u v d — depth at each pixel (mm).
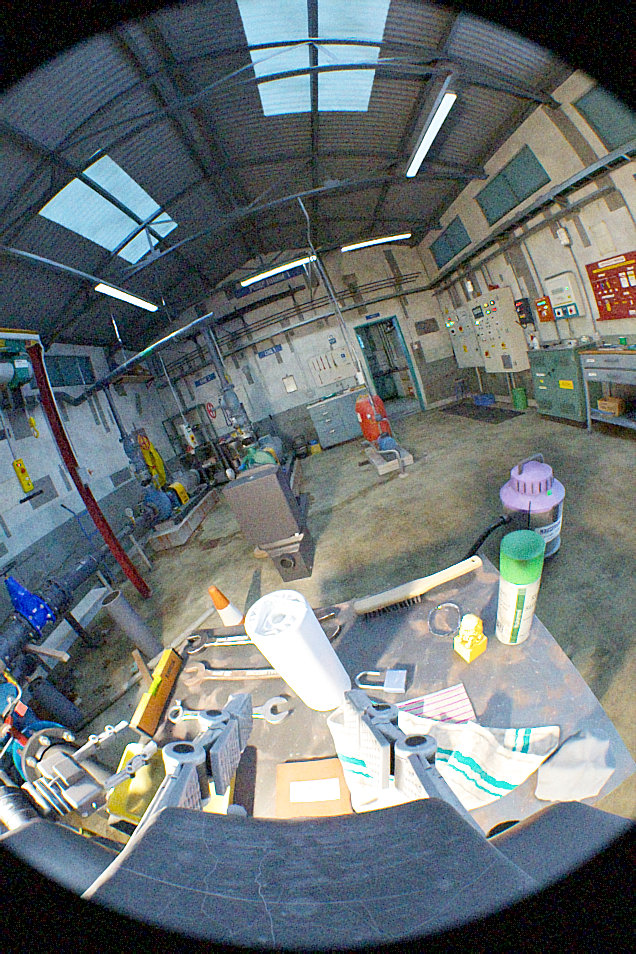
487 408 3935
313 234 3924
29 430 2205
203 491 4217
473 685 289
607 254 999
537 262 1932
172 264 3298
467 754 173
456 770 159
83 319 2918
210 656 533
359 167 2133
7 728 205
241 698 118
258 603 345
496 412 3578
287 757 273
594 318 1566
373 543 1937
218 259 3961
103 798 124
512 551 286
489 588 447
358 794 183
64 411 2821
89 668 1349
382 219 3250
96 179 1139
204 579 2249
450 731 230
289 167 2116
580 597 775
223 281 4692
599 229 907
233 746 78
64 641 1606
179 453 5649
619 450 1407
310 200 2902
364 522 2264
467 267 3254
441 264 3954
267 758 276
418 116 1075
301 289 4604
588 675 472
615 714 267
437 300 4668
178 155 1448
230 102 948
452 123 1079
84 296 2545
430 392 5262
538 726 174
